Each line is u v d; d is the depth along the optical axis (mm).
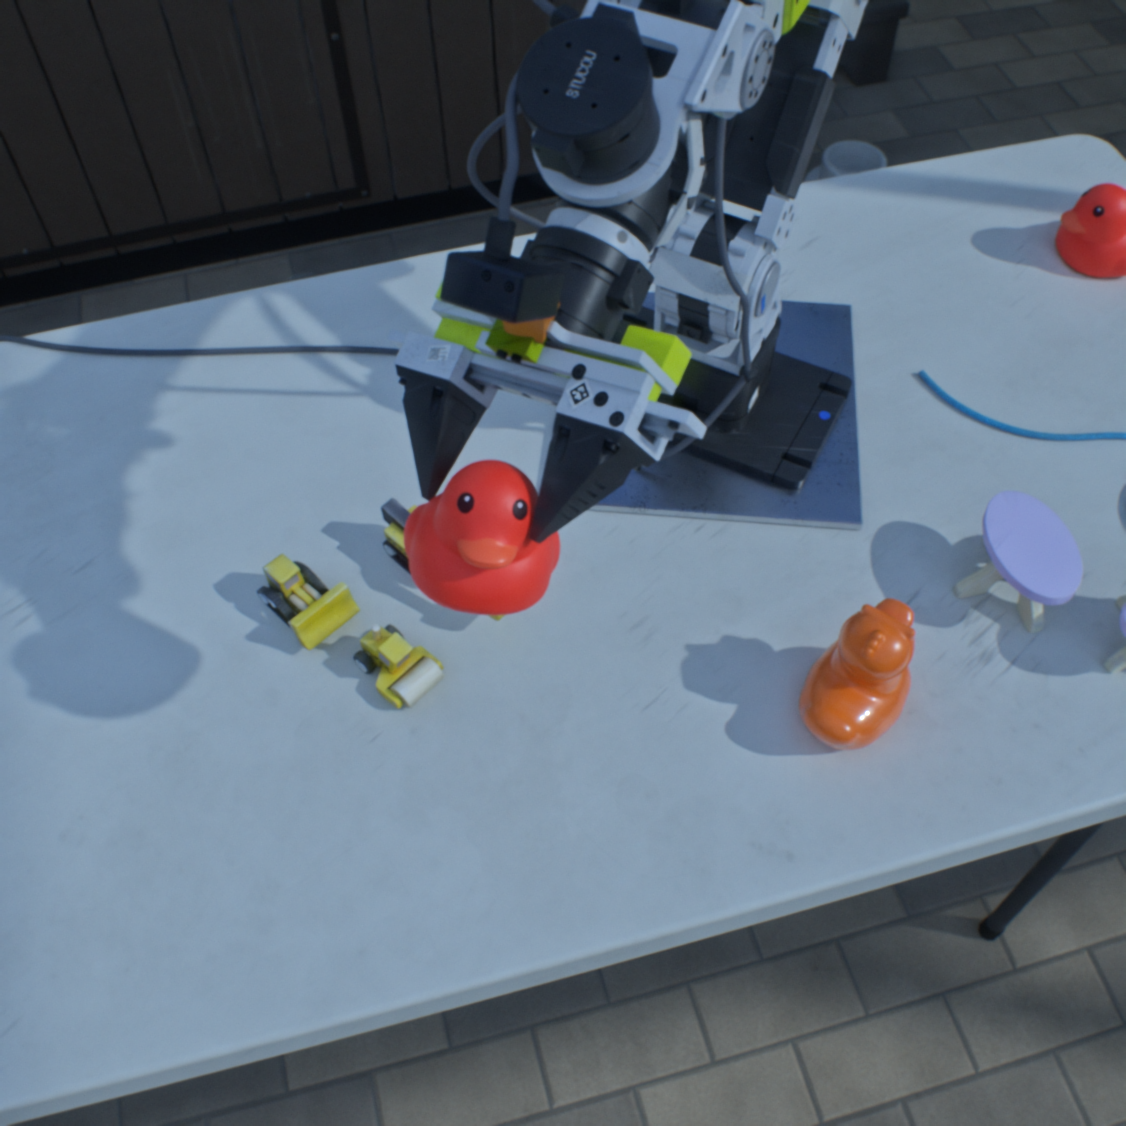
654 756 806
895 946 1455
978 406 983
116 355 1040
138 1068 695
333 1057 1393
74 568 907
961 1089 1356
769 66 632
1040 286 1067
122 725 828
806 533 911
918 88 2496
